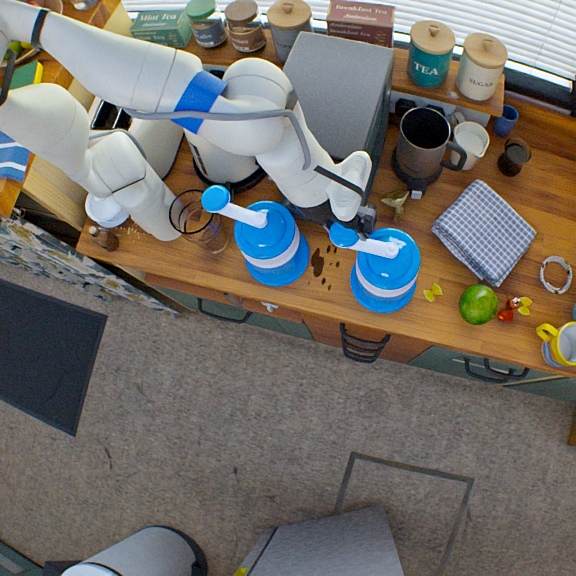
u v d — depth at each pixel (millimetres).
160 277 1416
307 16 825
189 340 1910
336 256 976
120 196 844
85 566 1176
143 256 1033
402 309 935
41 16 352
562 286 897
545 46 780
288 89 477
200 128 448
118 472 1821
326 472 1725
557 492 1568
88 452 1856
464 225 886
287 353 1848
